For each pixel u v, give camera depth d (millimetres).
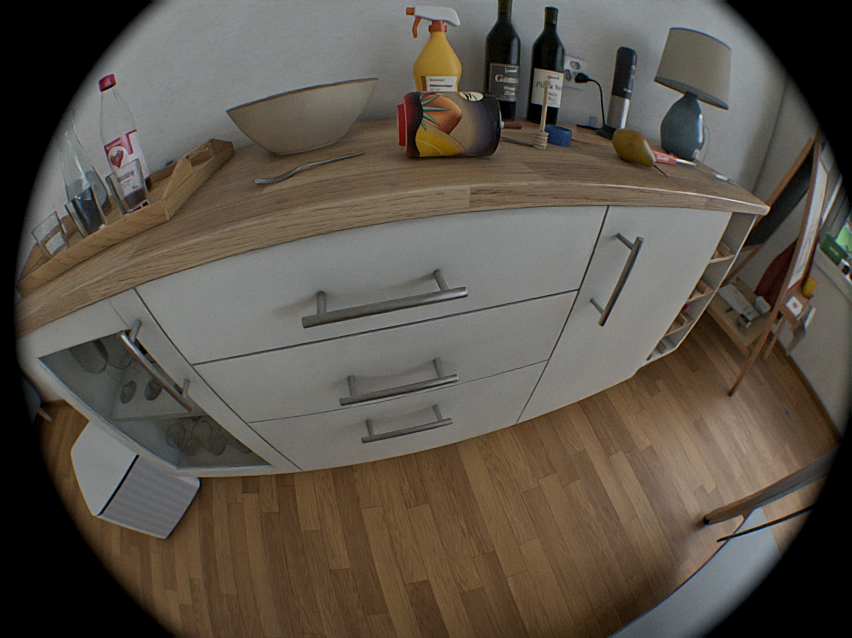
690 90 461
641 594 459
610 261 414
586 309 483
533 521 699
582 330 529
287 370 383
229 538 587
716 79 356
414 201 264
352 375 428
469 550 647
